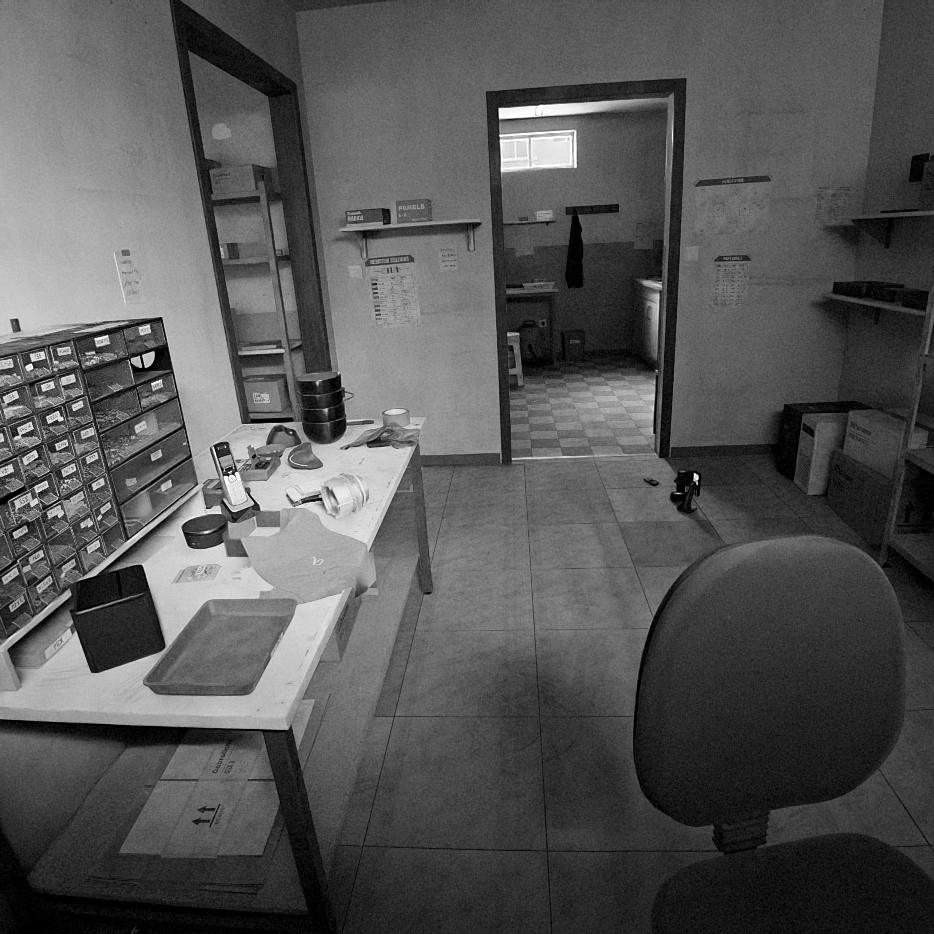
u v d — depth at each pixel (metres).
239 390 2.438
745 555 0.803
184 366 2.048
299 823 1.000
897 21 2.872
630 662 2.067
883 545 2.499
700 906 0.850
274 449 2.033
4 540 0.939
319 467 1.864
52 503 1.036
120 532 1.230
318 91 3.327
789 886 0.867
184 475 1.528
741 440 3.852
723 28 3.075
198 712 0.883
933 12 2.606
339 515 1.484
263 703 0.895
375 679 1.783
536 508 3.307
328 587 1.189
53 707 0.905
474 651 2.180
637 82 3.188
